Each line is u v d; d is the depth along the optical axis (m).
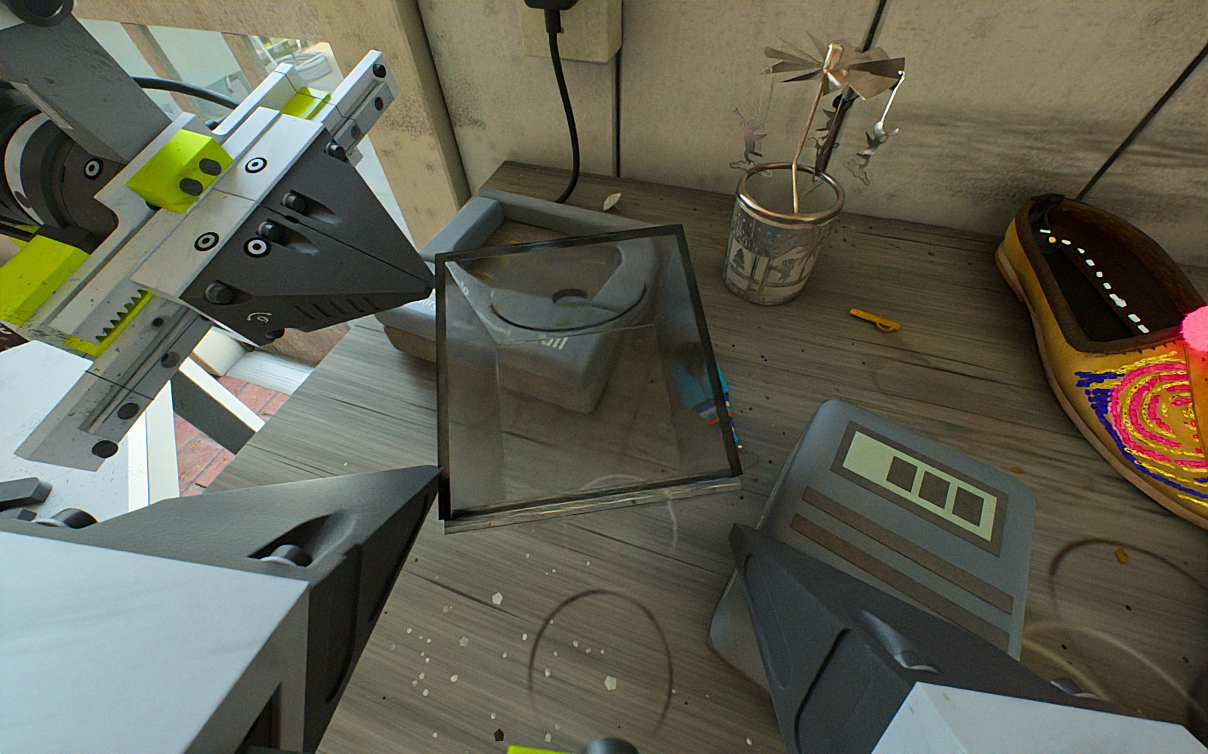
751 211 0.289
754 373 0.299
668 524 0.239
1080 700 0.070
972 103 0.325
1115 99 0.300
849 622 0.080
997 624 0.141
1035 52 0.295
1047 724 0.061
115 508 0.316
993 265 0.359
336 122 0.206
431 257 0.306
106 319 0.152
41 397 0.378
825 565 0.108
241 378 1.319
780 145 0.387
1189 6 0.261
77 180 0.168
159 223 0.162
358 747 0.186
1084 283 0.326
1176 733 0.065
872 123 0.354
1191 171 0.315
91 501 0.320
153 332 0.161
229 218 0.163
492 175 0.465
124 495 0.322
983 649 0.081
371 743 0.186
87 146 0.165
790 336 0.318
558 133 0.444
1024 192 0.356
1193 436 0.232
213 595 0.051
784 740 0.087
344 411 0.289
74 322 0.146
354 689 0.198
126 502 0.319
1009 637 0.138
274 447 0.274
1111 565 0.221
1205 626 0.204
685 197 0.431
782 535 0.160
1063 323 0.277
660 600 0.217
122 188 0.157
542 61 0.399
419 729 0.189
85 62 0.156
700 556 0.229
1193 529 0.231
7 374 0.395
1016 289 0.335
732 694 0.193
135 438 0.356
